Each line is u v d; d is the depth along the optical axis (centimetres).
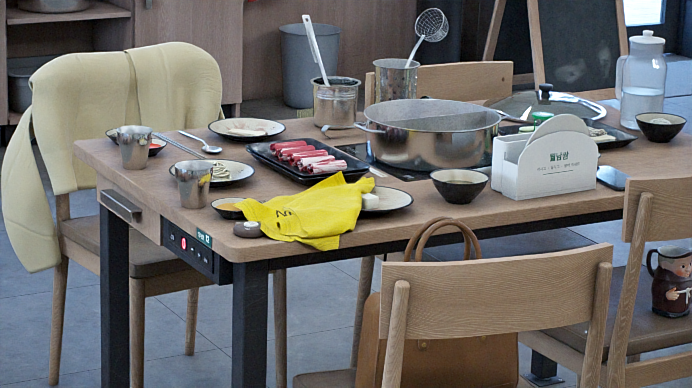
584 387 290.8
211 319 471.7
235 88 672.3
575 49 678.0
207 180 318.8
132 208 339.3
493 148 336.8
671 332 346.8
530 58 707.1
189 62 418.1
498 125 358.2
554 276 279.5
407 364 297.7
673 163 363.0
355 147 367.4
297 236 304.3
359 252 316.9
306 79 706.3
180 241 322.3
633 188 324.8
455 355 300.6
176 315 473.9
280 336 406.0
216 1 658.6
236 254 299.3
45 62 668.3
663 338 345.2
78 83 402.0
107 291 368.4
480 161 352.9
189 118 423.2
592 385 290.3
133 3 644.2
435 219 299.0
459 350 300.7
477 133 349.9
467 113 364.2
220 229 308.8
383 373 277.2
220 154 358.4
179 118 419.3
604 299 284.1
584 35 680.4
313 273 511.7
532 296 279.0
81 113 405.3
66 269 412.7
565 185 337.8
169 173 343.2
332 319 474.7
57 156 399.0
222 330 463.9
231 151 361.0
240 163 343.6
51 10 634.3
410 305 273.5
